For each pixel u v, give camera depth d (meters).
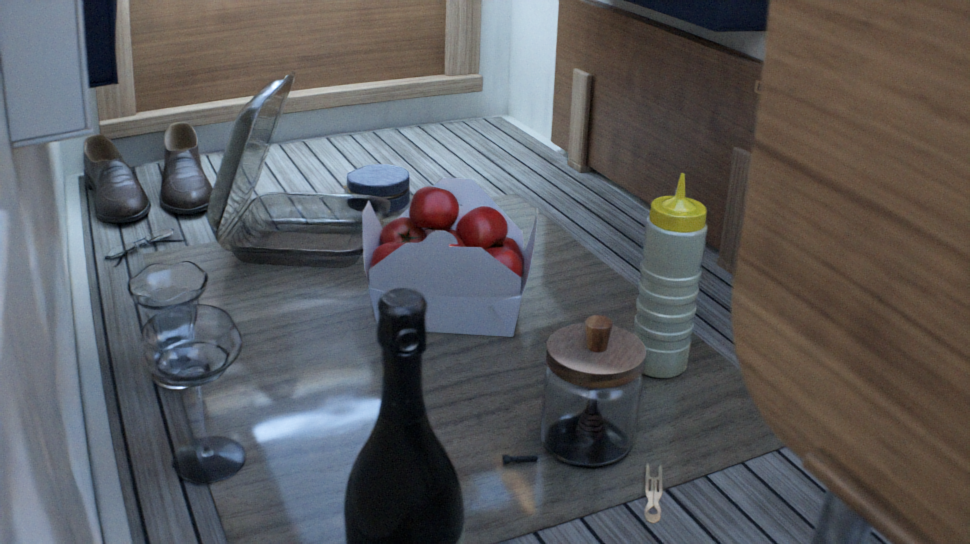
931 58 0.300
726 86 1.313
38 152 0.928
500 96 2.032
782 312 0.404
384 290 1.143
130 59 1.600
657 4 1.315
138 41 1.608
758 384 0.428
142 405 1.003
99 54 0.872
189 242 1.394
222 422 0.982
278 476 0.907
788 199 0.388
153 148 1.728
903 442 0.346
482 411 1.028
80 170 1.673
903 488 0.349
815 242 0.377
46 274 0.805
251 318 1.187
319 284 1.280
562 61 1.727
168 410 0.999
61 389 0.738
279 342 1.138
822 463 0.380
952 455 0.322
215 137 1.779
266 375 1.070
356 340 1.151
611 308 1.251
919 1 0.299
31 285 0.624
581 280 1.322
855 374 0.367
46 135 0.602
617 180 1.632
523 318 1.218
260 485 0.892
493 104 2.033
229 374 1.067
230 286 1.264
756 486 0.925
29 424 0.452
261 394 1.035
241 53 1.715
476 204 1.241
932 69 0.301
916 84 0.310
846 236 0.359
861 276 0.355
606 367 0.896
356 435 0.977
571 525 0.869
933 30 0.296
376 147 1.808
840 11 0.336
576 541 0.848
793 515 0.883
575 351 0.920
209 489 0.884
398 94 1.868
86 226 1.438
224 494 0.875
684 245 1.016
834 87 0.349
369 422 0.999
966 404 0.313
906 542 0.335
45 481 0.467
